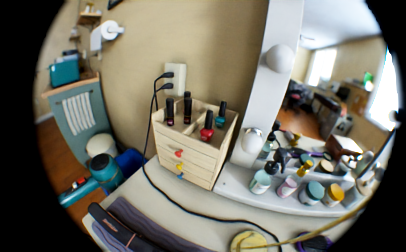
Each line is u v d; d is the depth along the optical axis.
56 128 0.808
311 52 0.169
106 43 0.560
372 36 0.080
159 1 0.322
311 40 0.160
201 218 0.195
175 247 0.120
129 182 0.231
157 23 0.360
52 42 0.626
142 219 0.156
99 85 0.734
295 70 0.195
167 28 0.353
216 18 0.285
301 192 0.216
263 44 0.197
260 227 0.173
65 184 0.389
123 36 0.461
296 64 0.190
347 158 0.183
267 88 0.224
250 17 0.252
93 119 0.695
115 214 0.139
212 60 0.337
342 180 0.194
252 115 0.256
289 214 0.198
